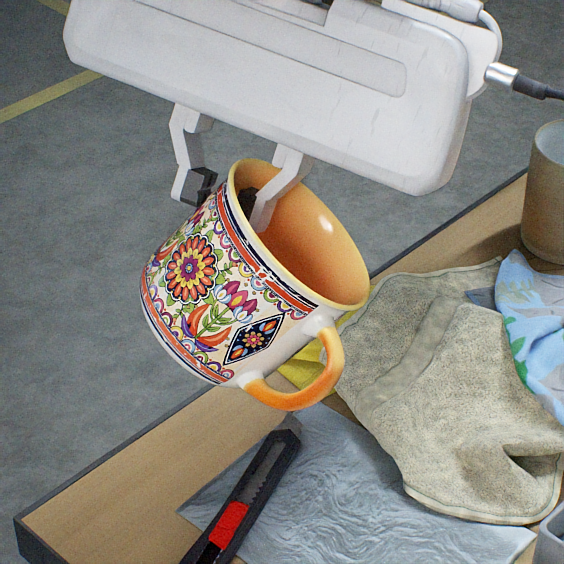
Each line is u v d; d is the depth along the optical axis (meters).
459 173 2.510
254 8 0.578
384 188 2.467
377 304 0.995
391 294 0.994
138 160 2.531
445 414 0.925
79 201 2.419
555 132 1.075
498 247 1.100
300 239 0.645
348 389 0.935
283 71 0.579
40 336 2.118
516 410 0.916
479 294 1.028
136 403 1.998
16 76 2.780
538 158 1.037
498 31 0.560
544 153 1.083
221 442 0.915
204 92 0.592
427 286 1.024
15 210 2.394
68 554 0.835
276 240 0.649
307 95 0.576
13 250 2.298
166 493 0.877
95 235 2.337
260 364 0.600
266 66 0.581
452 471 0.890
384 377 0.945
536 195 1.054
